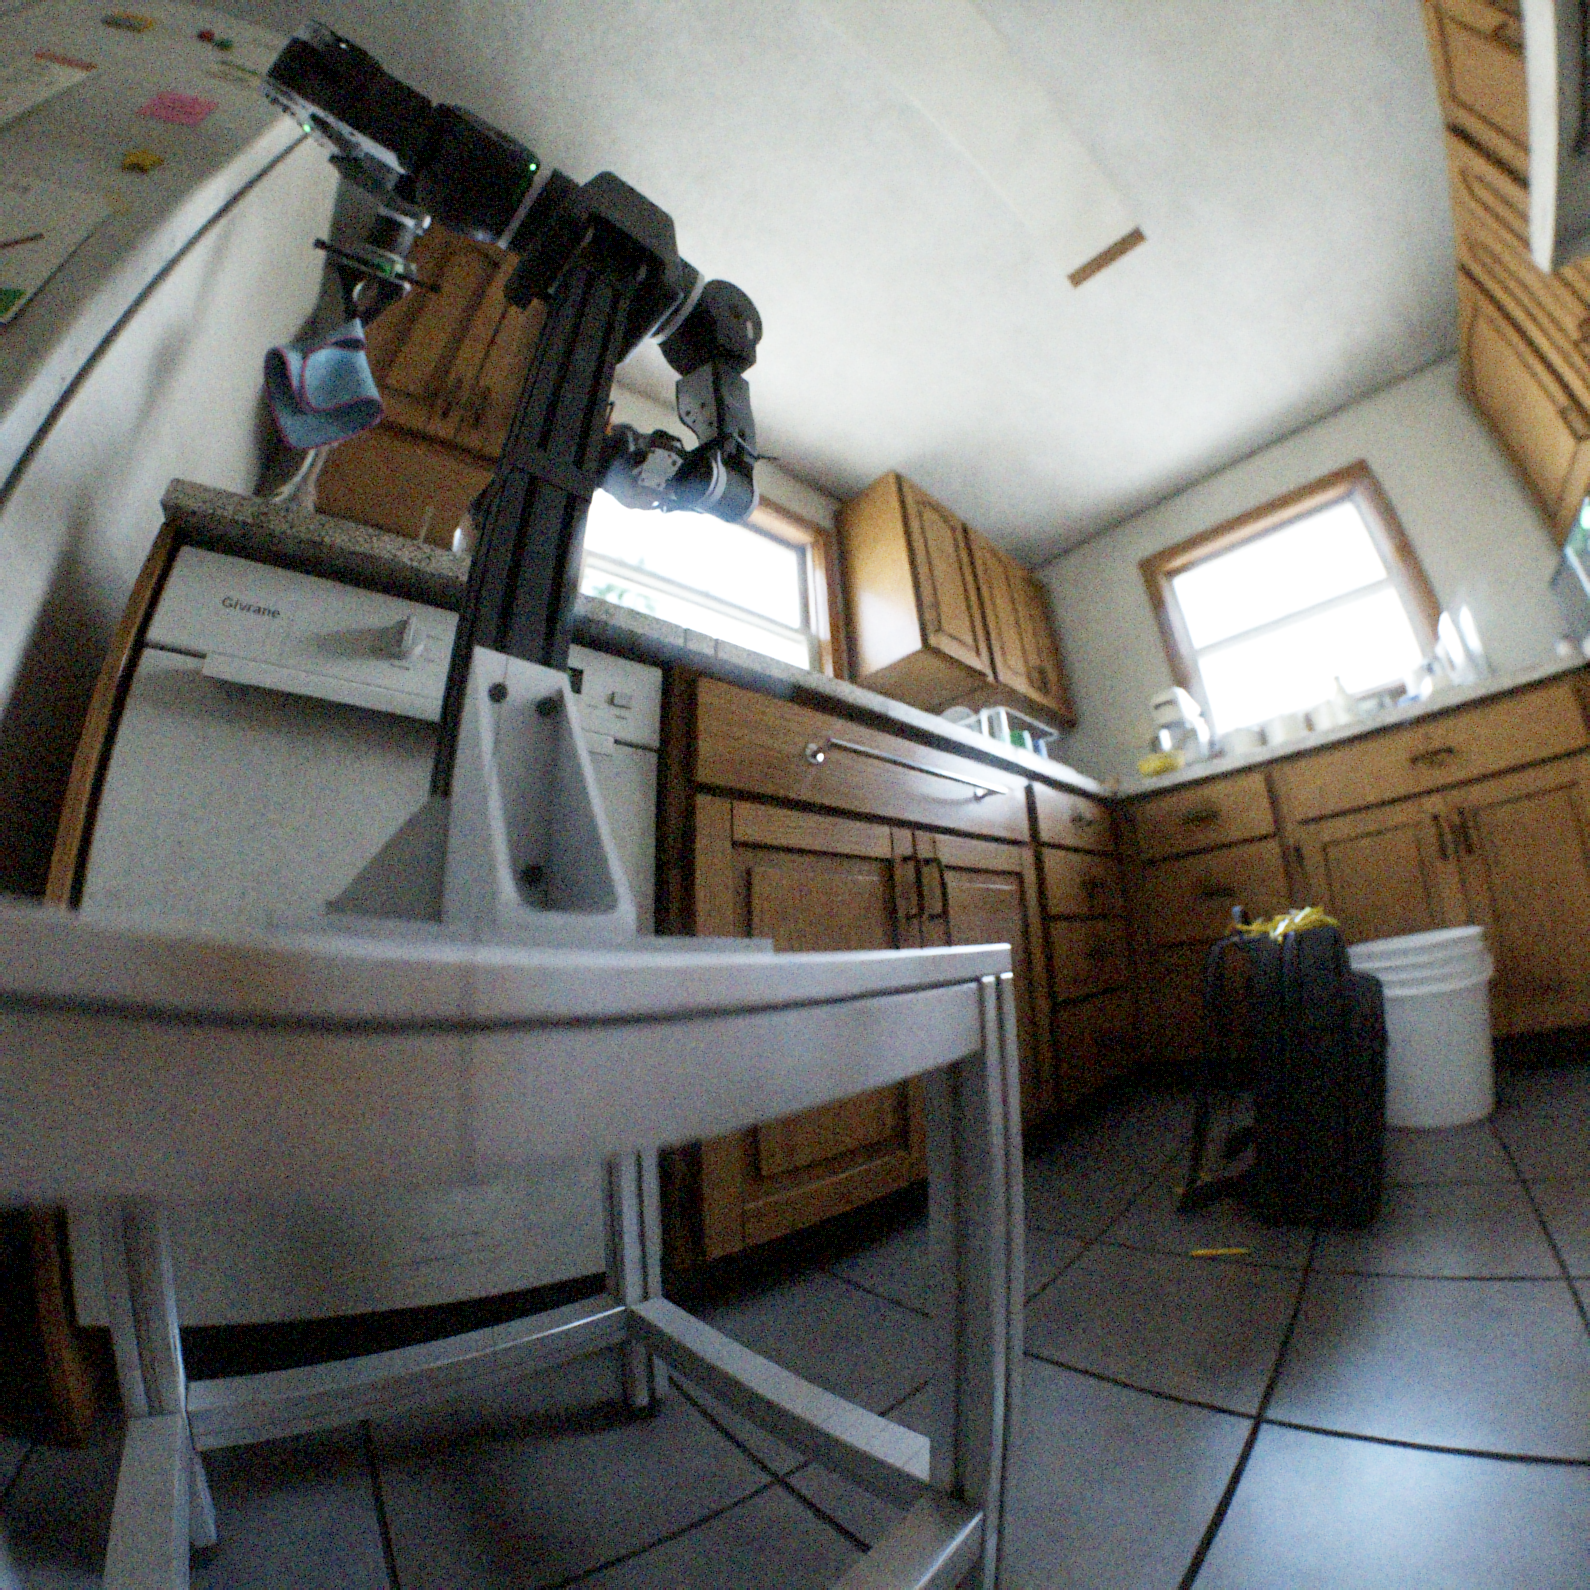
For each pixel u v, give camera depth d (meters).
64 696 0.419
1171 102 0.817
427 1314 0.482
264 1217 0.361
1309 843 1.221
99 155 0.251
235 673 0.436
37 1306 0.290
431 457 0.954
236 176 0.373
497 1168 0.115
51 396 0.269
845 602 2.076
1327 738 1.207
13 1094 0.053
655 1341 0.408
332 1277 0.378
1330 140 0.777
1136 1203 0.803
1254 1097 0.688
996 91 0.863
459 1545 0.232
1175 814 1.523
